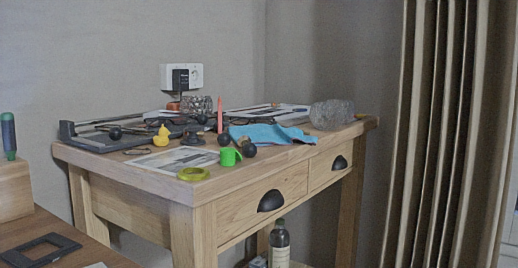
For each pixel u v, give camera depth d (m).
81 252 0.584
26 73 0.821
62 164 0.928
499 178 0.871
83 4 0.918
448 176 1.077
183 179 0.601
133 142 0.811
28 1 0.799
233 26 1.438
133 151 0.783
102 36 0.980
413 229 1.109
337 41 1.433
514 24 0.807
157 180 0.628
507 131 0.848
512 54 0.819
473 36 0.956
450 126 0.998
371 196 1.444
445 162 1.004
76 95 0.940
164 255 1.275
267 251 1.557
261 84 1.645
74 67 0.924
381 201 1.422
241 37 1.488
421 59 0.980
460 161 1.014
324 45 1.468
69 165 0.881
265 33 1.620
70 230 0.661
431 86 1.043
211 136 0.952
